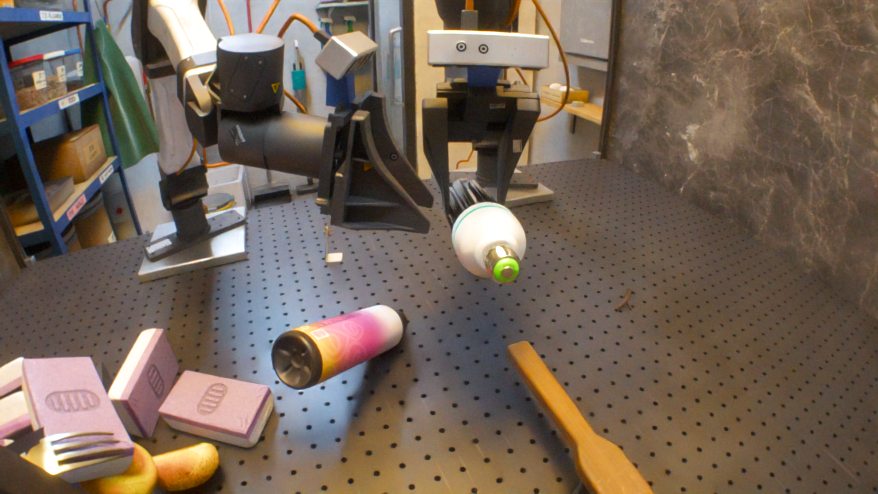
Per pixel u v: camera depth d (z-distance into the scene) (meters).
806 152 0.585
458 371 0.479
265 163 0.364
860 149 0.482
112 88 1.684
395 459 0.379
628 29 0.920
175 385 0.407
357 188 0.361
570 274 0.643
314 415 0.422
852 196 0.515
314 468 0.367
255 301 0.592
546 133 1.866
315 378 0.339
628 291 0.593
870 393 0.373
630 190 0.940
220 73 0.311
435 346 0.515
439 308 0.579
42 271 0.661
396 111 2.239
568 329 0.535
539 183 0.916
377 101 0.380
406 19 1.506
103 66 1.587
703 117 0.796
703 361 0.467
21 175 1.340
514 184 0.887
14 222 1.114
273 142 0.348
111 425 0.248
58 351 0.474
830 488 0.285
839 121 0.507
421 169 1.858
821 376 0.414
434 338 0.527
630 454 0.368
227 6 2.351
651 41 0.866
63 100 1.225
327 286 0.624
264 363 0.486
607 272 0.646
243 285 0.626
